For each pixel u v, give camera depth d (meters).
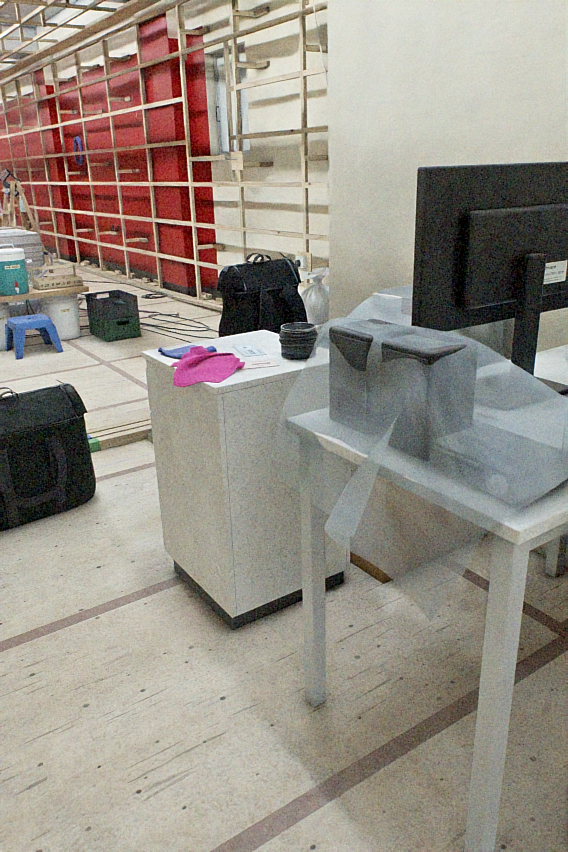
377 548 2.147
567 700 1.680
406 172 2.419
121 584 2.210
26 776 1.516
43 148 9.770
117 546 2.434
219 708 1.690
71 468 2.645
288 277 2.447
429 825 1.375
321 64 4.815
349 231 2.744
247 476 1.815
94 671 1.829
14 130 11.460
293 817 1.401
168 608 2.081
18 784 1.497
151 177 7.073
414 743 1.570
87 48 8.157
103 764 1.541
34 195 10.728
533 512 1.029
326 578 2.132
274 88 5.324
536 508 1.041
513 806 1.410
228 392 1.707
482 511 1.037
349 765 1.518
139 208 7.955
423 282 1.347
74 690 1.764
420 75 2.270
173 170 6.714
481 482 1.087
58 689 1.769
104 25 7.014
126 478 2.970
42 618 2.053
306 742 1.582
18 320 5.001
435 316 1.391
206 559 1.991
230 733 1.614
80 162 9.129
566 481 1.124
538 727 1.603
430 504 2.188
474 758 1.211
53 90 9.318
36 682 1.796
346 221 2.746
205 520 1.931
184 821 1.400
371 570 2.201
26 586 2.215
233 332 2.400
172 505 2.123
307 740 1.588
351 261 2.776
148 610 2.075
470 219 1.336
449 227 1.341
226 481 1.781
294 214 5.479
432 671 1.790
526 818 1.383
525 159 2.017
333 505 2.028
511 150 2.049
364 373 1.290
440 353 1.148
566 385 1.551
